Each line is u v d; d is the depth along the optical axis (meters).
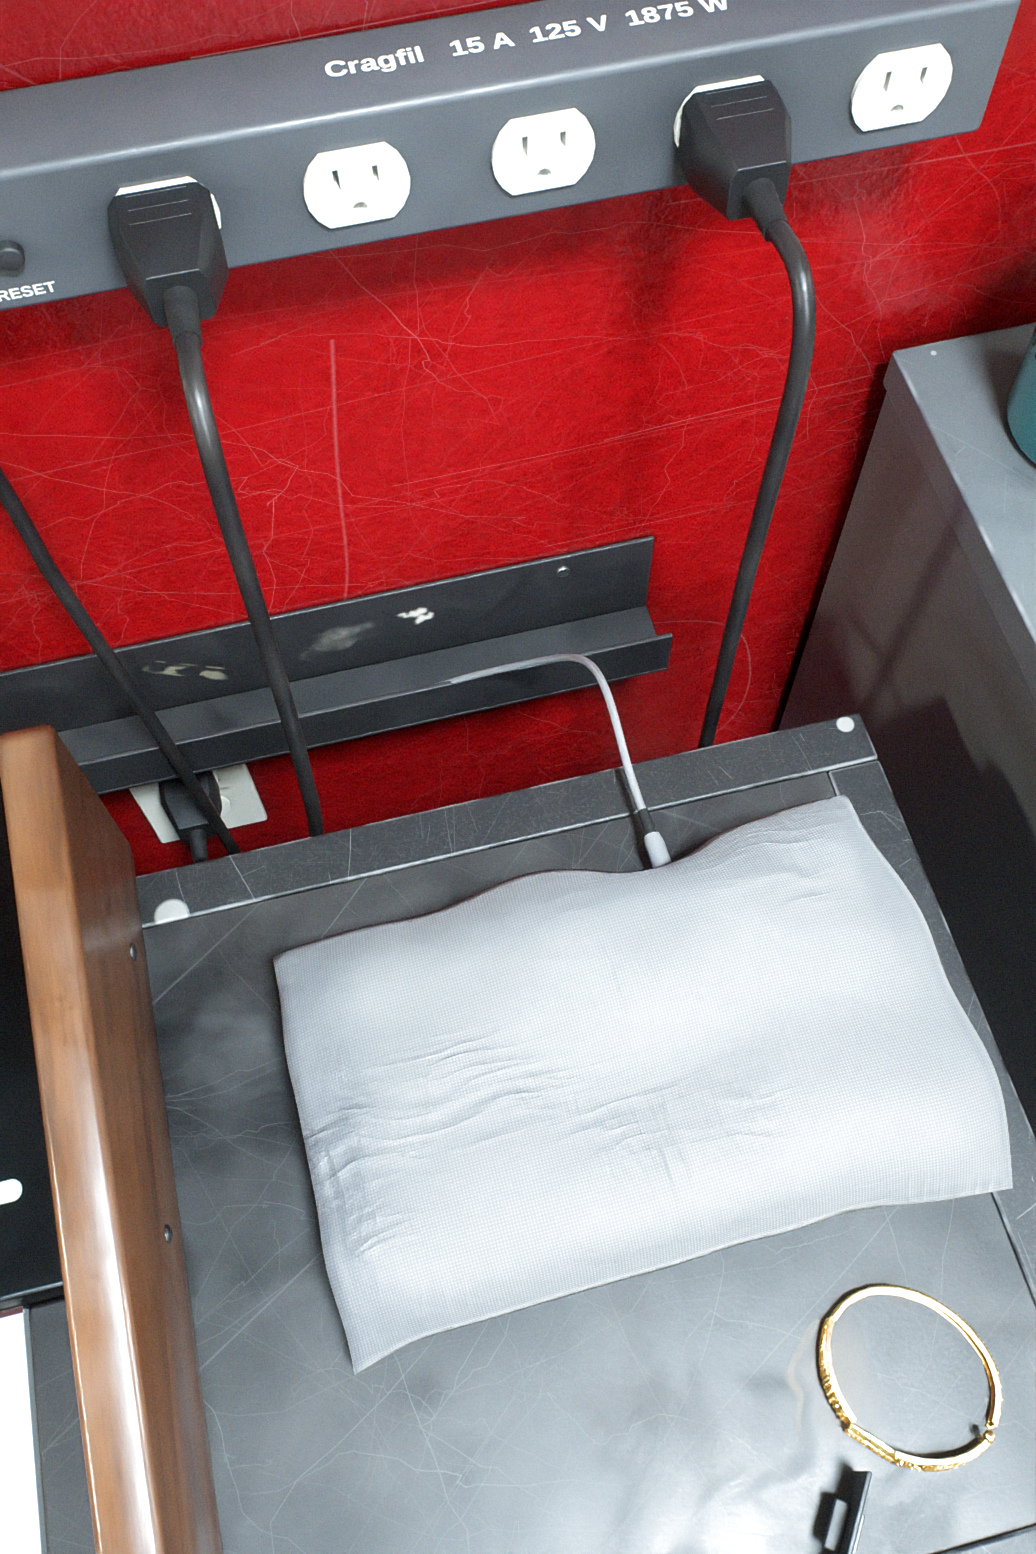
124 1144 0.463
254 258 0.461
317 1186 0.494
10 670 0.693
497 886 0.537
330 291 0.532
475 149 0.444
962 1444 0.488
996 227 0.590
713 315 0.595
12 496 0.551
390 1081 0.502
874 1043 0.507
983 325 0.644
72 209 0.428
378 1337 0.479
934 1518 0.478
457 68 0.431
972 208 0.577
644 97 0.443
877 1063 0.503
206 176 0.429
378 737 0.845
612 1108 0.499
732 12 0.442
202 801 0.751
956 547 0.616
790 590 0.812
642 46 0.434
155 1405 0.428
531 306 0.564
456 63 0.432
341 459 0.617
